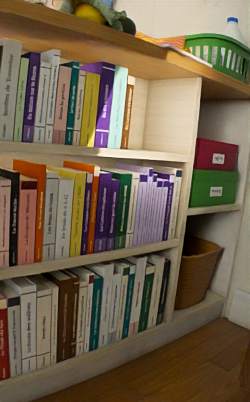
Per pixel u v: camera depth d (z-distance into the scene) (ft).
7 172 2.060
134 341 3.022
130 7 5.203
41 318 2.329
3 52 1.806
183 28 4.448
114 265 2.873
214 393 2.662
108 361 2.885
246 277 3.929
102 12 2.029
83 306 2.577
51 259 2.304
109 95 2.376
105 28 2.096
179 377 2.885
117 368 2.958
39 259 2.238
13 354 2.214
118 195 2.620
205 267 3.711
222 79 3.058
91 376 2.776
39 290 2.315
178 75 2.976
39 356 2.371
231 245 4.001
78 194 2.359
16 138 1.976
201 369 3.021
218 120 4.066
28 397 2.352
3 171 2.107
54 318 2.407
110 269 2.698
